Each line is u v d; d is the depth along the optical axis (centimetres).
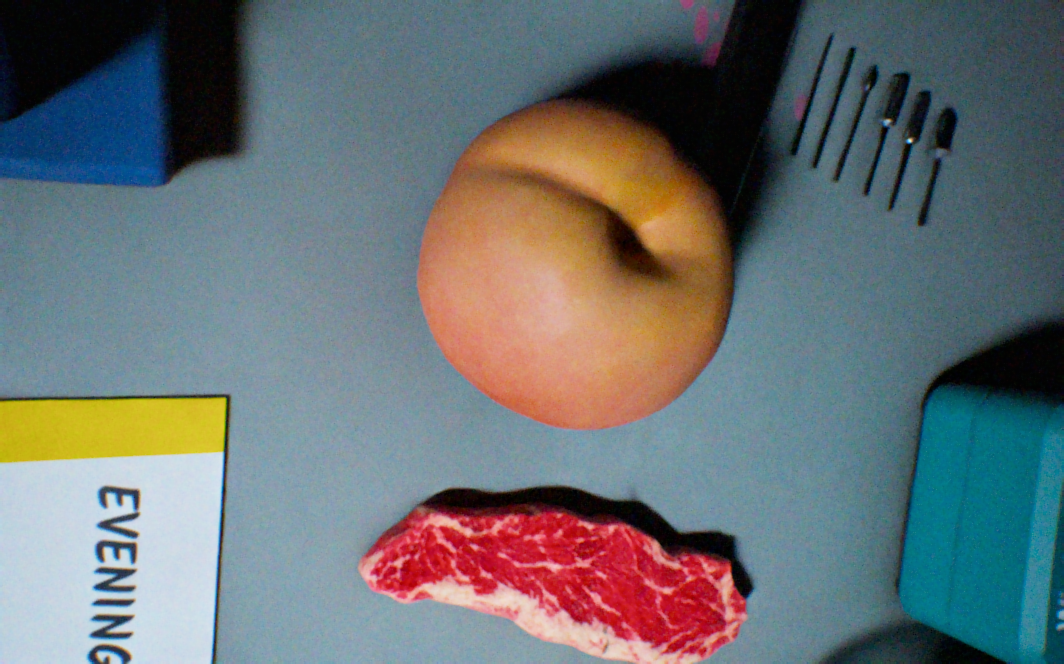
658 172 16.1
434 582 21.2
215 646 19.5
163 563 18.6
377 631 21.5
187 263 18.3
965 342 33.0
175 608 18.8
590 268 14.8
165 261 18.1
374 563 20.3
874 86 28.3
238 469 19.3
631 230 16.6
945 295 32.1
